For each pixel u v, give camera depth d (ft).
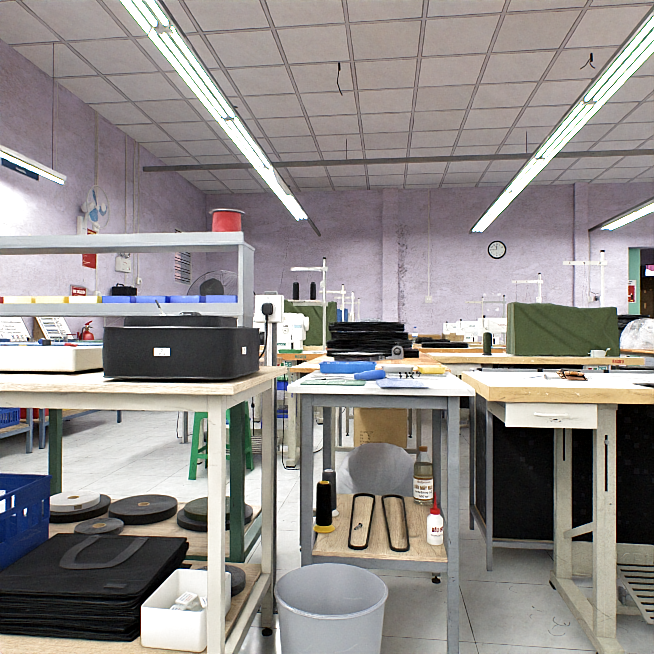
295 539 7.702
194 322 3.769
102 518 6.615
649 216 28.665
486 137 22.189
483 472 7.397
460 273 29.824
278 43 14.966
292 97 18.454
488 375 6.027
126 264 21.485
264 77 17.005
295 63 16.108
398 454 8.534
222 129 21.411
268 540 5.265
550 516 6.694
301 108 19.364
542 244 29.311
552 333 10.773
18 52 15.506
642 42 9.826
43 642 4.010
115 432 15.723
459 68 16.378
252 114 19.884
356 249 30.524
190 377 3.676
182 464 11.993
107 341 3.760
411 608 5.796
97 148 19.647
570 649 5.058
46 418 13.874
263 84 17.488
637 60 10.320
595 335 10.669
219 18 13.800
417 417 10.999
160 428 16.391
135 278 22.751
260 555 7.149
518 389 4.798
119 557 4.713
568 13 13.529
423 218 30.086
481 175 27.590
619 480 6.594
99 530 6.214
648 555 6.125
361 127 21.114
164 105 19.148
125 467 11.713
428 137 22.213
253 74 16.808
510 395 4.806
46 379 3.915
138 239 5.836
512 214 29.511
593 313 10.766
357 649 3.844
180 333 3.691
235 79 17.147
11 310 6.009
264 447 5.276
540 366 10.846
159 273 25.147
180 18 13.807
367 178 28.160
